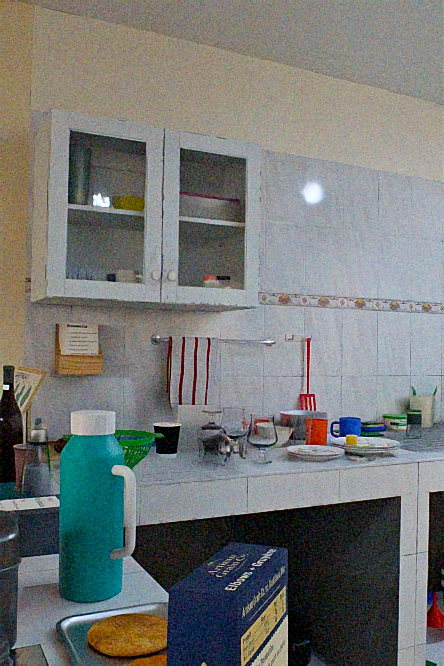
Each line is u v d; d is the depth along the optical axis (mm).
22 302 2207
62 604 846
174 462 1935
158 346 2426
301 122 2725
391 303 2929
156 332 2423
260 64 2639
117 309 2357
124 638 715
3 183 2183
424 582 2046
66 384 2271
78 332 2247
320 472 1871
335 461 1994
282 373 2667
